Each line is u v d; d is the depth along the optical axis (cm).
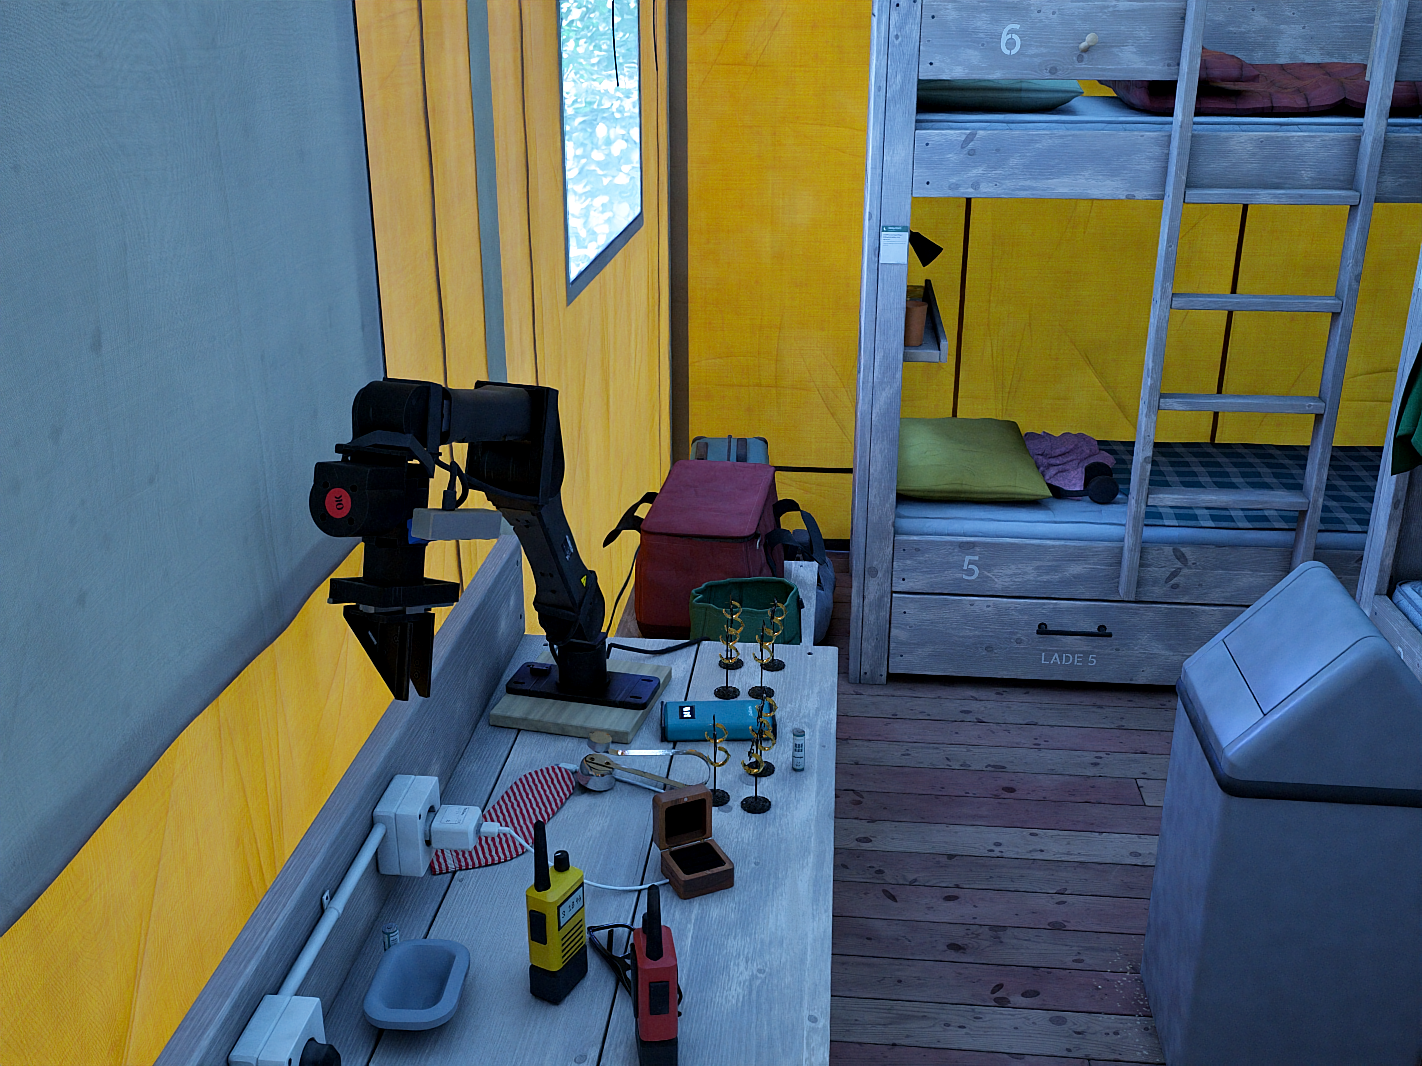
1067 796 317.1
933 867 291.2
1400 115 322.4
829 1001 124.8
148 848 110.5
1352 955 213.2
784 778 160.3
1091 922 273.8
